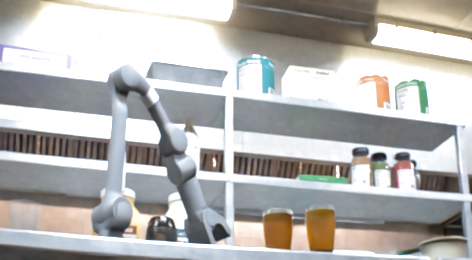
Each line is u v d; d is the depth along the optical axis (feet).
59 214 17.299
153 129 14.288
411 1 14.649
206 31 15.348
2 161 7.885
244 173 18.226
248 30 15.644
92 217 6.093
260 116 9.418
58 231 17.159
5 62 8.216
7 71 8.214
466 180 9.473
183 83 8.764
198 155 9.005
